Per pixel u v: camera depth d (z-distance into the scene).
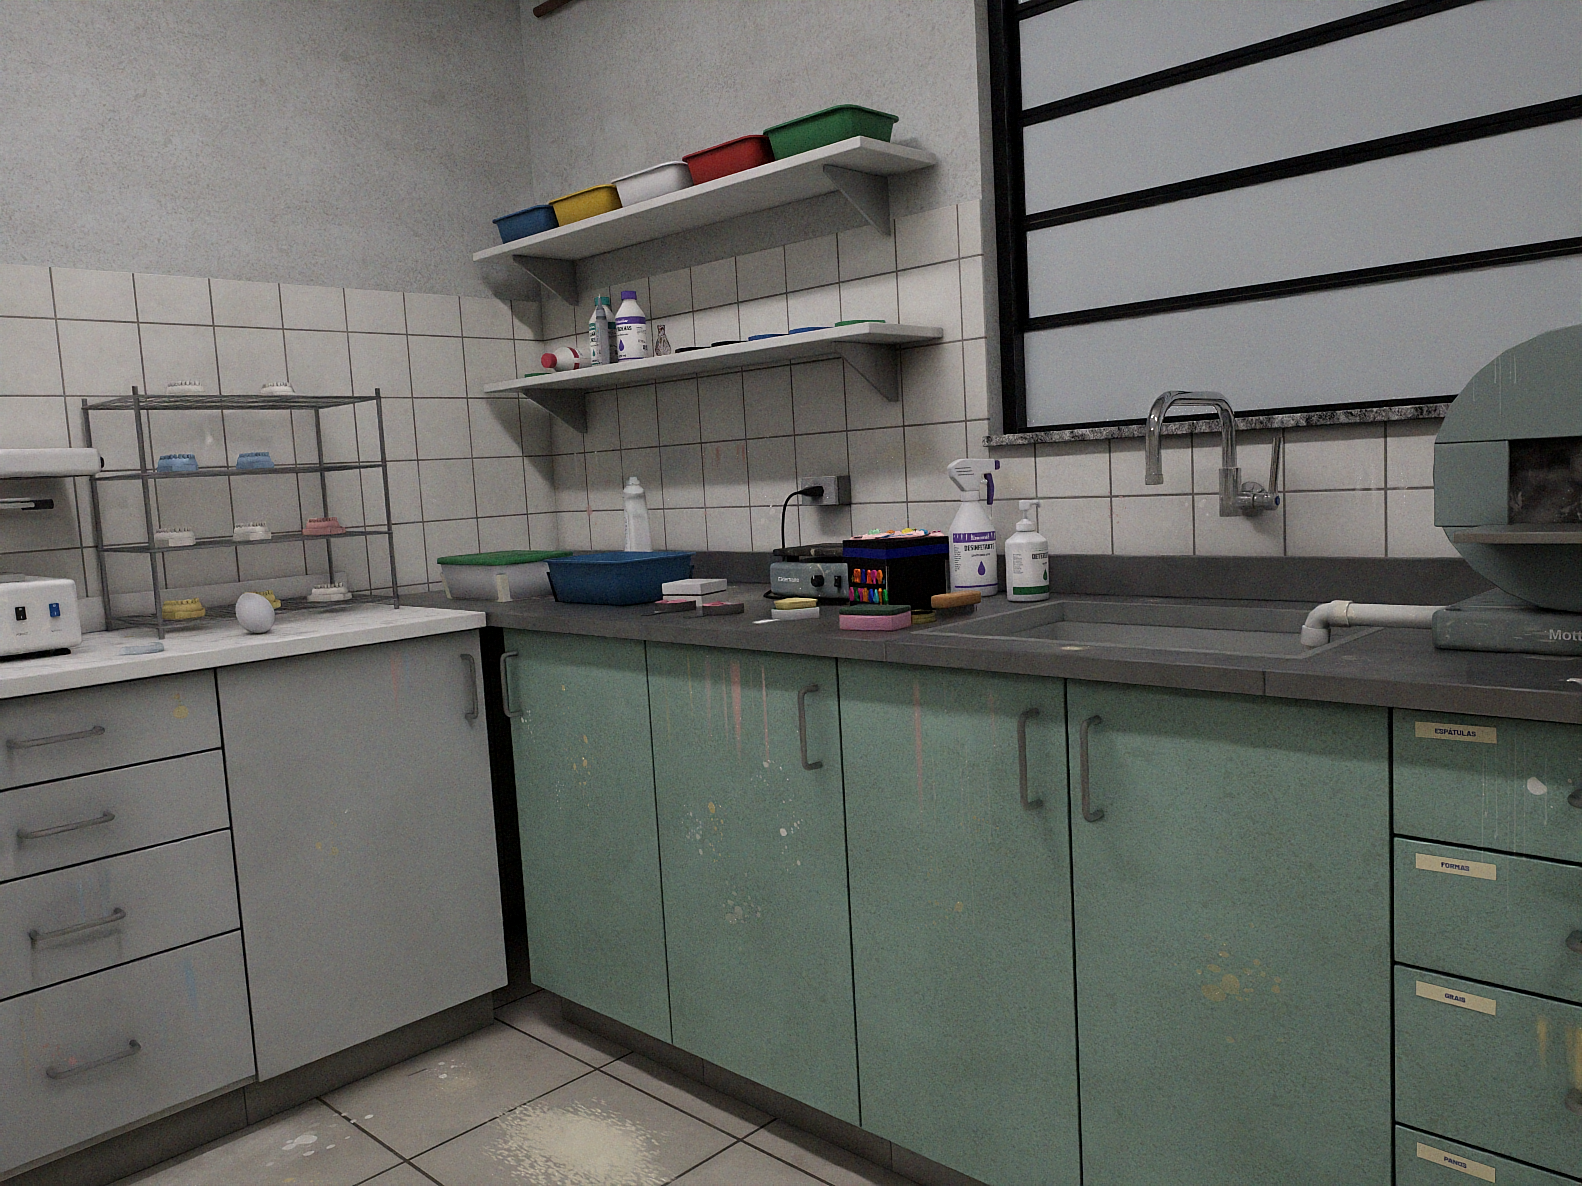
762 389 2.666
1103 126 2.130
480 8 3.048
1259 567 1.923
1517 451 1.356
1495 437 1.350
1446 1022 1.271
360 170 2.836
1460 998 1.258
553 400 3.036
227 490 2.634
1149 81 2.060
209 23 2.586
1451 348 1.788
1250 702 1.380
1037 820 1.599
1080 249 2.186
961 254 2.267
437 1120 2.189
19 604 2.021
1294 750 1.351
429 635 2.362
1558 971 1.193
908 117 2.326
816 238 2.510
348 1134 2.158
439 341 2.986
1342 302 1.887
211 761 2.072
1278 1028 1.400
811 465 2.589
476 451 3.069
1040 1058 1.638
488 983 2.477
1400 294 1.828
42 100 2.369
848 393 2.496
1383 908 1.303
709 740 2.038
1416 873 1.275
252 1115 2.209
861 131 2.219
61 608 2.066
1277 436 1.898
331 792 2.226
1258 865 1.395
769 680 1.922
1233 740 1.399
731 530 2.784
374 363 2.867
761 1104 2.155
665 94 2.788
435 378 2.982
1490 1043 1.244
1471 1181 1.271
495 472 3.111
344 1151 2.103
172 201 2.544
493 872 2.478
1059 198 2.204
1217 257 2.015
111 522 2.472
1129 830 1.506
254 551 2.680
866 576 2.029
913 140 2.324
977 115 2.220
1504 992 1.229
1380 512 1.805
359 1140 2.136
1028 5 2.200
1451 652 1.377
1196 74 2.002
